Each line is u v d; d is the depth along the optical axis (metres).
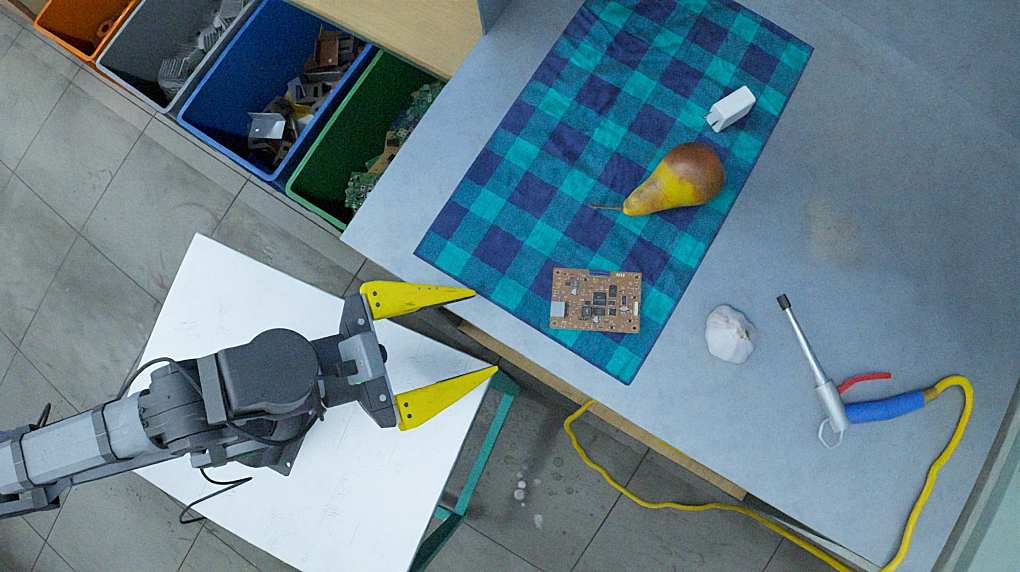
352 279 1.623
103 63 1.436
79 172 1.726
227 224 1.665
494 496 1.511
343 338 0.582
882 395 0.690
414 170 0.764
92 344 1.626
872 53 0.767
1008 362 0.685
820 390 0.678
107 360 1.616
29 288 1.668
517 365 1.435
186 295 0.822
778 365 0.703
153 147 1.723
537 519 1.497
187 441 0.495
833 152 0.745
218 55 1.433
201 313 0.817
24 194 1.727
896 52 0.767
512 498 1.509
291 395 0.486
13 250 1.695
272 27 1.487
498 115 0.772
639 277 0.724
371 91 1.417
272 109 1.581
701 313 0.718
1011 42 0.613
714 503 1.409
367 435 0.779
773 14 0.782
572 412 1.539
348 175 1.532
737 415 0.696
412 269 0.743
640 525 1.481
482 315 0.730
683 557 1.461
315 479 0.771
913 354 0.696
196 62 1.604
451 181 0.759
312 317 0.808
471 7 0.913
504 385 1.020
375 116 1.496
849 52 0.769
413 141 0.771
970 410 0.667
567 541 1.483
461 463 1.530
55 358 1.625
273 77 1.605
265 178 1.330
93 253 1.675
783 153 0.747
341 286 1.620
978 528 0.641
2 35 1.856
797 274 0.720
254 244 1.650
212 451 0.621
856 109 0.754
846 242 0.723
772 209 0.736
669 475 1.500
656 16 0.786
